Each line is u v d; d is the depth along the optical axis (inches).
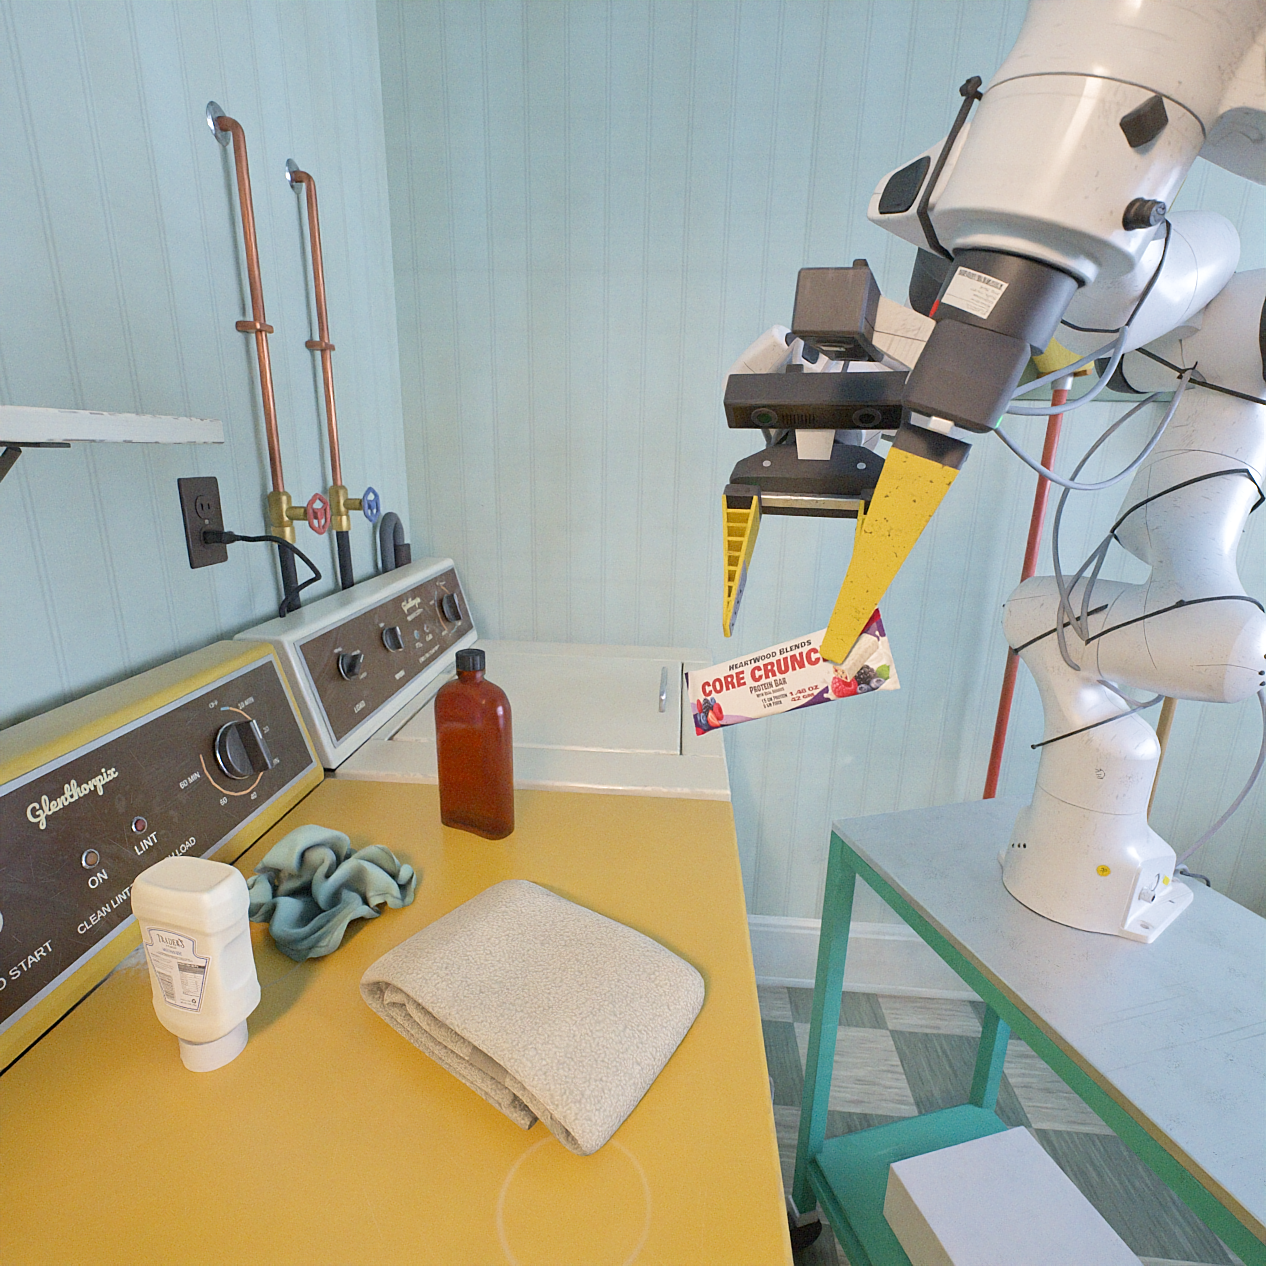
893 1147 45.93
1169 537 28.35
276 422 39.45
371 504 47.12
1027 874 32.88
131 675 31.36
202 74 34.38
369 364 53.42
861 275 11.17
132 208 30.41
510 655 57.57
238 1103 18.32
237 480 38.21
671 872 28.65
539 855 29.64
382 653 44.51
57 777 22.22
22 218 25.49
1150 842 31.46
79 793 22.78
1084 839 30.80
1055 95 10.28
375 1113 18.11
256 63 38.50
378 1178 16.52
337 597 44.40
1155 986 27.93
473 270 56.51
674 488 59.82
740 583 18.31
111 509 29.90
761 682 16.53
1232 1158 21.15
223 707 29.92
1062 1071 25.62
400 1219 15.66
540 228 55.32
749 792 66.79
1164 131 10.11
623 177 53.93
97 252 28.72
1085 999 27.17
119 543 30.39
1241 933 31.18
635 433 58.87
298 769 33.80
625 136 53.20
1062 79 10.21
